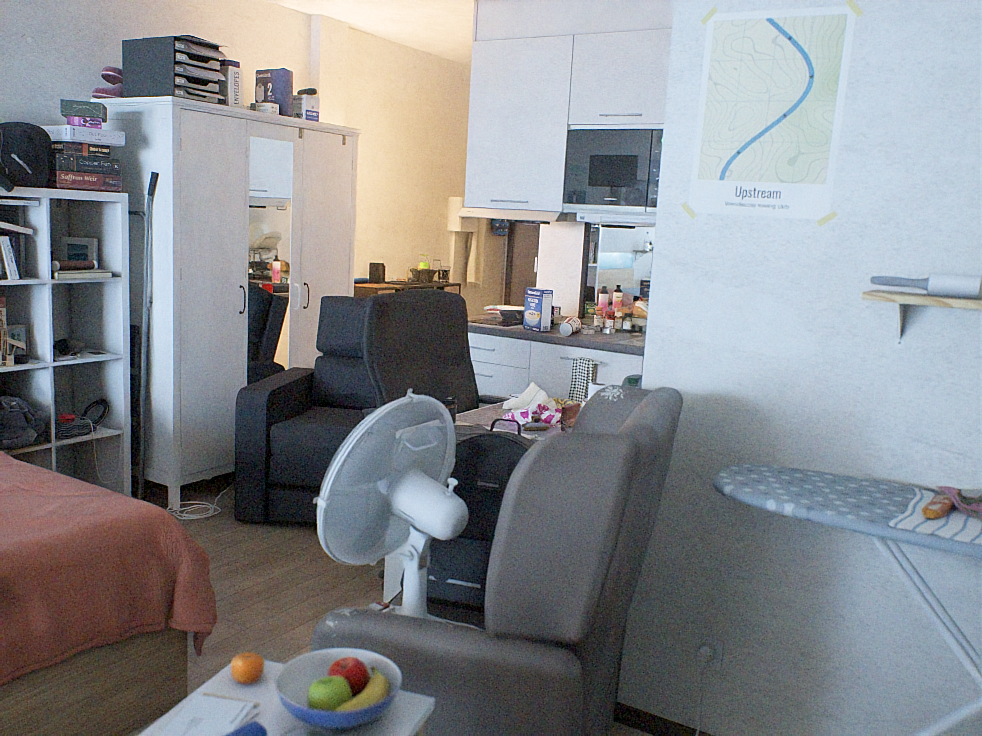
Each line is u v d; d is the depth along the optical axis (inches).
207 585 102.62
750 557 94.22
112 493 101.63
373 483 78.97
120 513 95.36
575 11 174.56
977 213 79.76
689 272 94.26
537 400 132.35
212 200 166.20
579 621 72.59
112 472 167.00
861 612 88.88
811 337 88.47
